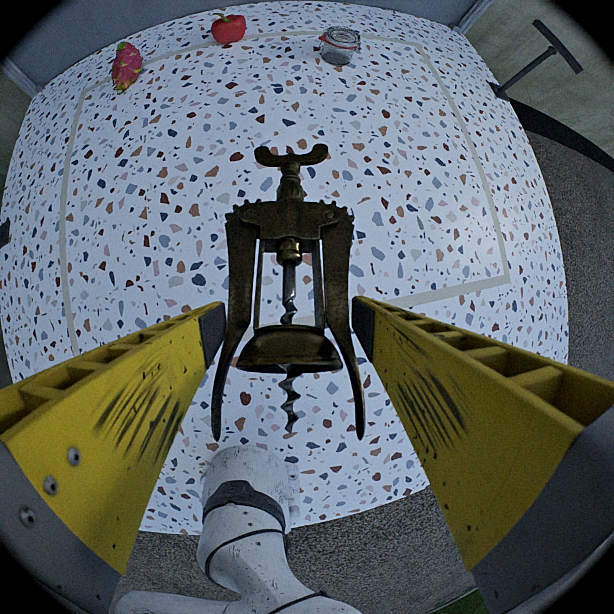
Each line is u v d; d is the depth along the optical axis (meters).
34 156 0.336
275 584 0.151
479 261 0.465
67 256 0.368
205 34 0.383
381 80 0.436
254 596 0.134
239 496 0.291
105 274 0.382
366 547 1.209
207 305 0.101
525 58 0.563
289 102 0.414
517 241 0.480
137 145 0.381
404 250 0.443
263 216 0.120
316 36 0.416
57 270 0.365
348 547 1.193
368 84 0.432
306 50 0.414
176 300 0.400
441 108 0.454
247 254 0.118
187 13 0.364
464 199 0.459
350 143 0.429
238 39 0.378
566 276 1.367
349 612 0.115
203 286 0.405
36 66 0.211
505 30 0.433
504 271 0.474
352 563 1.203
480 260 0.465
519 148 0.487
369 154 0.434
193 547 1.076
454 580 1.378
